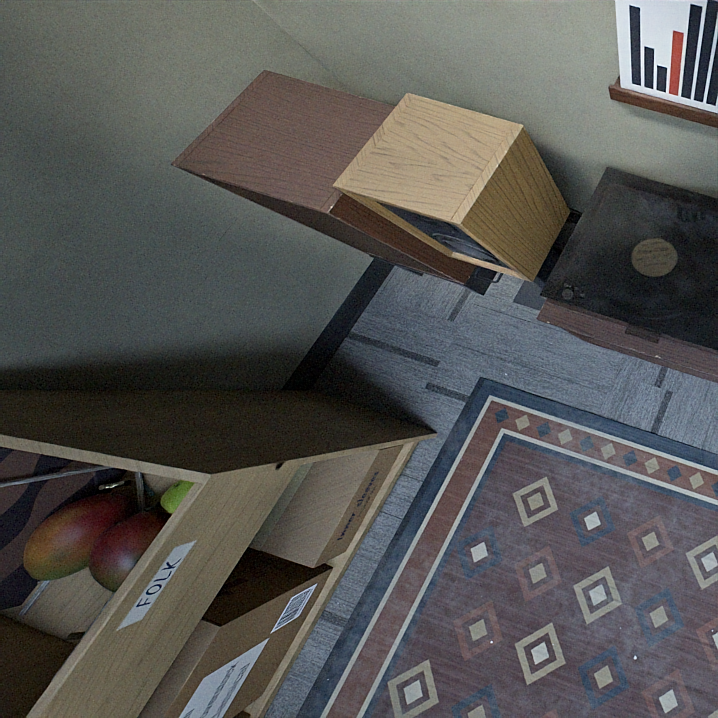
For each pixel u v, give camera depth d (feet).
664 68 2.309
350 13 2.883
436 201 2.344
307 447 3.150
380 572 4.191
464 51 2.899
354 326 5.070
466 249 3.305
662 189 3.984
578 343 5.098
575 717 3.856
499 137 2.513
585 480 4.555
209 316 3.564
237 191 3.081
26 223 2.461
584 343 5.101
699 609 4.182
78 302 2.784
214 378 3.784
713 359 3.110
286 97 3.041
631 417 4.818
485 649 4.007
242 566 3.550
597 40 2.426
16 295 2.522
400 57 3.208
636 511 4.467
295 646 3.718
